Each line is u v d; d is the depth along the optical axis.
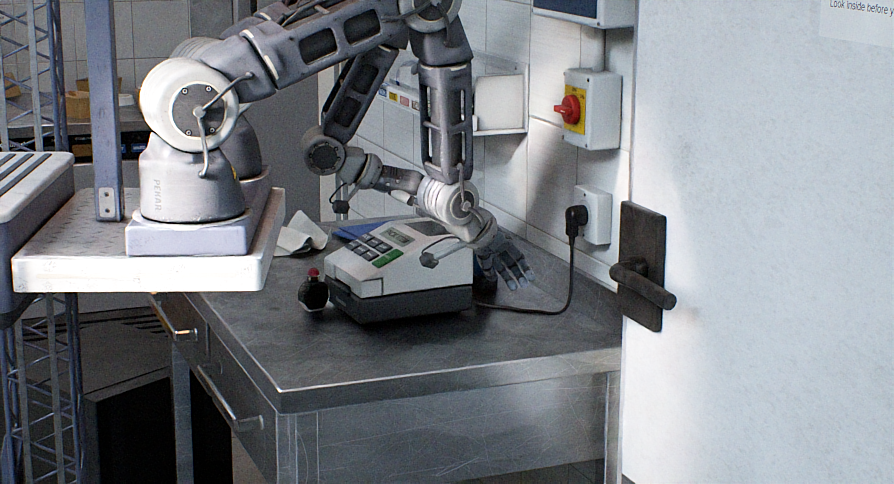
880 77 1.543
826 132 1.640
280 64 1.903
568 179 2.476
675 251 1.979
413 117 3.167
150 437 3.127
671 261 1.992
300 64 1.922
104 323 3.510
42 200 2.061
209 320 2.486
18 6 4.848
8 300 1.893
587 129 2.263
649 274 2.020
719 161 1.855
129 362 3.229
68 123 4.297
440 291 2.397
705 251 1.906
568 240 2.496
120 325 3.495
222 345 2.418
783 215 1.733
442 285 2.395
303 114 4.565
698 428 1.963
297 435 2.092
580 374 2.251
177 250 1.880
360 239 2.473
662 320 2.029
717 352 1.900
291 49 1.908
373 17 1.957
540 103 2.554
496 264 2.299
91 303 4.448
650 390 2.080
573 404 2.268
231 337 2.333
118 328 3.472
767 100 1.743
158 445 3.149
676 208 1.966
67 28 4.925
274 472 2.150
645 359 2.086
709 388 1.927
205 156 1.859
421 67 2.054
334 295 2.438
